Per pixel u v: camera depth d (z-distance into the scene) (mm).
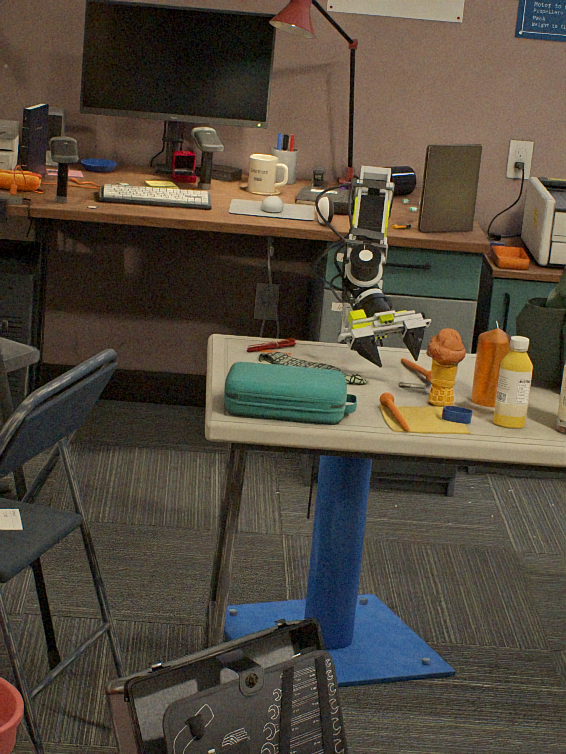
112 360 3696
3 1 5673
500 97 5799
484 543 5129
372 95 5786
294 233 5169
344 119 5804
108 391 6014
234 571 4794
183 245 5900
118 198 5263
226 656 3356
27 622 4399
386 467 5400
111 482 5321
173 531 5013
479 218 5904
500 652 4472
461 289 5258
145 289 5936
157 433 5755
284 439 3546
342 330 4187
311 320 5640
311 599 4369
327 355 4016
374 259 3862
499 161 5855
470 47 5753
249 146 5818
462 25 5734
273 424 3547
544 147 5847
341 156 5836
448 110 5806
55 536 3678
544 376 3903
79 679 4145
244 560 4868
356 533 4312
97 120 5782
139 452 5579
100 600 3841
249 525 5102
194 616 4513
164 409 5982
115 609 4511
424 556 5002
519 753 3999
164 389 6018
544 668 4410
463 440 3564
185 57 5530
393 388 3831
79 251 5895
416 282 5249
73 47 5717
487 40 5749
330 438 3548
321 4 5703
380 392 3797
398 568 4908
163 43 5517
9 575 3496
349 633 4391
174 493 5282
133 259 5908
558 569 4999
